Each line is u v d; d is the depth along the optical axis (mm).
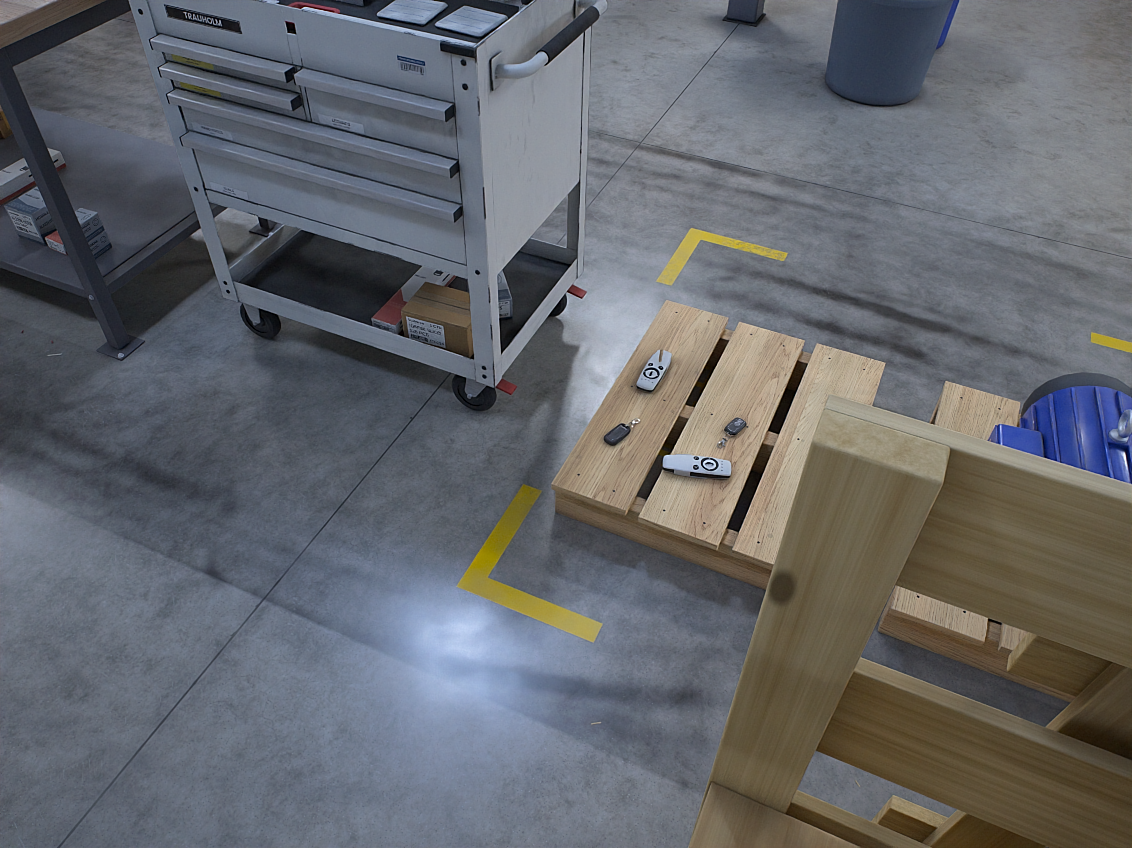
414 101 1703
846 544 670
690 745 1715
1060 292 2745
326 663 1822
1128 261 2867
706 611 1925
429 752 1696
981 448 620
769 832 971
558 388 2404
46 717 1731
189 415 2308
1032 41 4064
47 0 1947
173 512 2086
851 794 1655
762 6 4158
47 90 3552
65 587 1938
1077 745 786
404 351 2243
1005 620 706
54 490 2126
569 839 1590
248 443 2243
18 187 2644
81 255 2251
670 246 2878
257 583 1954
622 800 1640
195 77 1891
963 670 1838
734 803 992
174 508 2095
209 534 2044
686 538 1922
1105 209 3082
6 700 1754
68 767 1664
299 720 1736
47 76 3638
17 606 1902
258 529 2056
